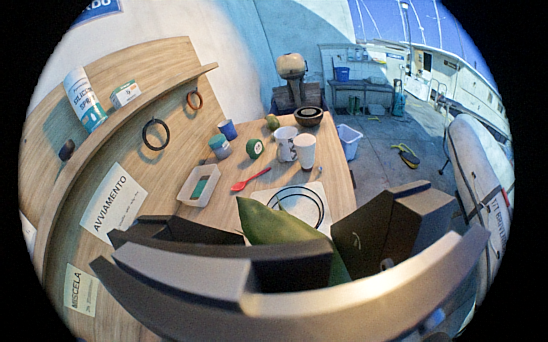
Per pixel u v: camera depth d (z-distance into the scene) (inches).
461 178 12.53
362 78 72.31
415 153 49.11
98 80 5.07
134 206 11.96
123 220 10.26
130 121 11.01
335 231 4.02
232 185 18.89
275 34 69.82
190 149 21.61
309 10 48.31
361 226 2.29
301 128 23.61
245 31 40.98
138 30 6.73
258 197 16.24
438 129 51.30
